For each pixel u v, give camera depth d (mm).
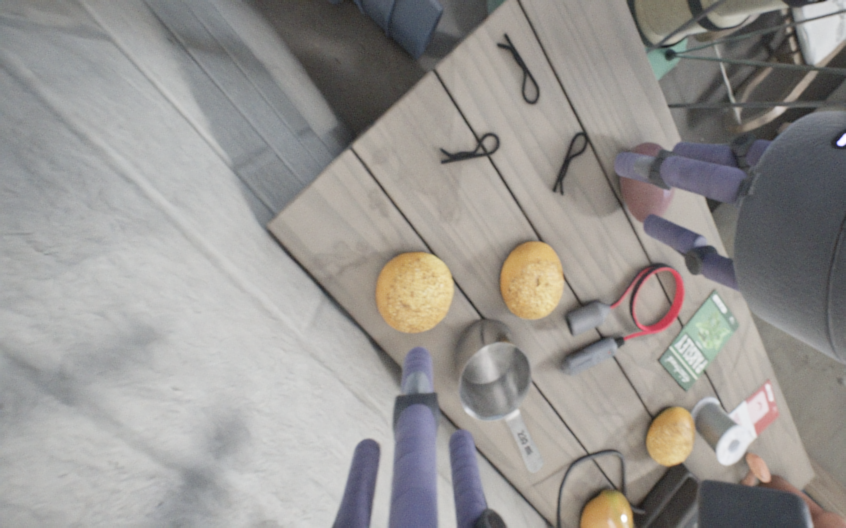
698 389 560
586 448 524
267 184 406
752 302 162
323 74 1015
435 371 425
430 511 102
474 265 408
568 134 402
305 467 228
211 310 236
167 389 183
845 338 126
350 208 357
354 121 1064
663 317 505
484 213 397
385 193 368
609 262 458
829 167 130
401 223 374
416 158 363
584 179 421
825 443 827
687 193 467
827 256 125
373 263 376
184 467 169
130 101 288
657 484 580
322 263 362
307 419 252
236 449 196
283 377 256
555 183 410
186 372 197
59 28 267
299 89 801
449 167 374
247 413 214
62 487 131
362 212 361
